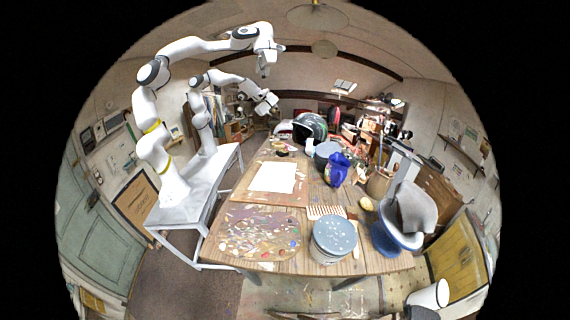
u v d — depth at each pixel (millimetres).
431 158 842
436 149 728
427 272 711
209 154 900
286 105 3810
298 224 390
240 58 1221
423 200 184
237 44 167
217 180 659
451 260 371
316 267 303
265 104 628
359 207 437
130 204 794
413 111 911
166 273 916
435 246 670
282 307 803
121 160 573
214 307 777
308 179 559
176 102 1046
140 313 517
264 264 314
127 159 658
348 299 790
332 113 3287
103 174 363
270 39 160
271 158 698
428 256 781
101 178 340
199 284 897
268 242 352
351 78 1584
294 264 312
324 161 526
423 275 712
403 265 262
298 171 590
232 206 458
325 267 300
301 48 917
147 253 1035
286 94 2966
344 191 501
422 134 941
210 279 939
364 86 1704
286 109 3943
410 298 581
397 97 1141
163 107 870
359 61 831
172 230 1290
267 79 2239
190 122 1410
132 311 479
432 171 708
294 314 730
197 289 863
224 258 324
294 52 1096
